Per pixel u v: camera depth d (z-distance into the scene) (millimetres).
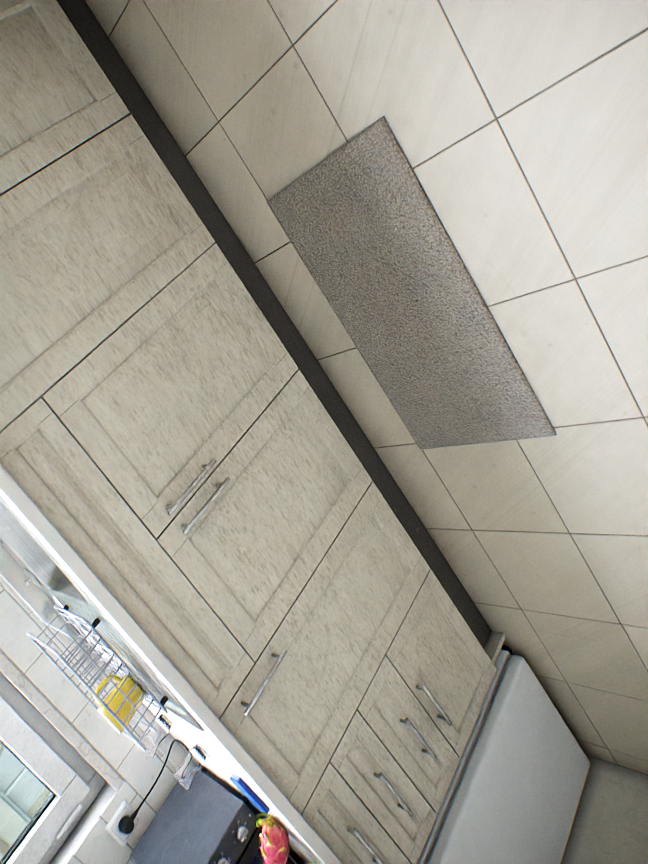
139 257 1541
